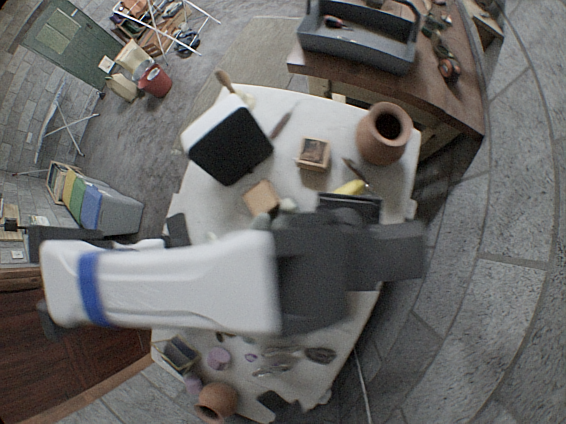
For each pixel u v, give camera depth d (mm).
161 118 1618
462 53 367
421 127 921
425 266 134
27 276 402
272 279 130
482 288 275
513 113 224
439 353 316
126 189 1641
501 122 277
